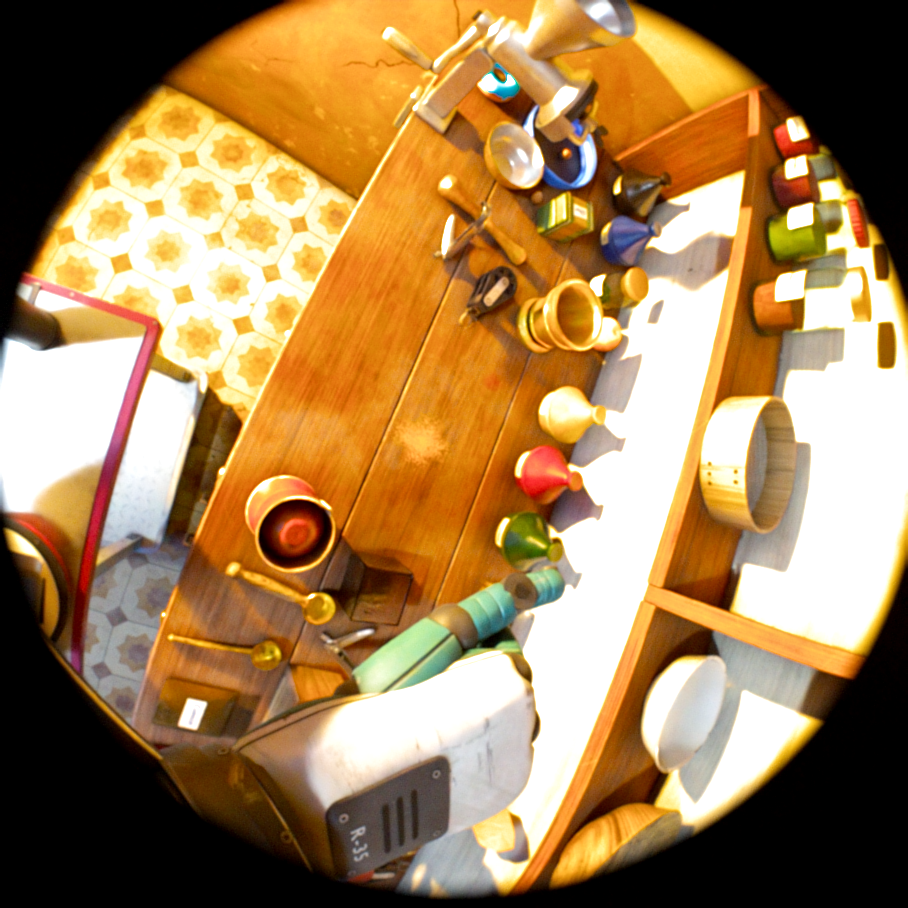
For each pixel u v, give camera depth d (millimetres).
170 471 1042
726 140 704
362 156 1182
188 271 1161
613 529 690
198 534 508
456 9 666
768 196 546
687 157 782
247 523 539
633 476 701
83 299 411
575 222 718
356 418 610
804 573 437
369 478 625
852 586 386
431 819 110
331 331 585
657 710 377
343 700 120
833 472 452
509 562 702
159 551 1154
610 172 876
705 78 620
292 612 573
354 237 595
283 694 556
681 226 842
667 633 437
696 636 473
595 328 715
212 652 518
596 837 343
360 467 617
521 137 698
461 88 575
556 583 185
